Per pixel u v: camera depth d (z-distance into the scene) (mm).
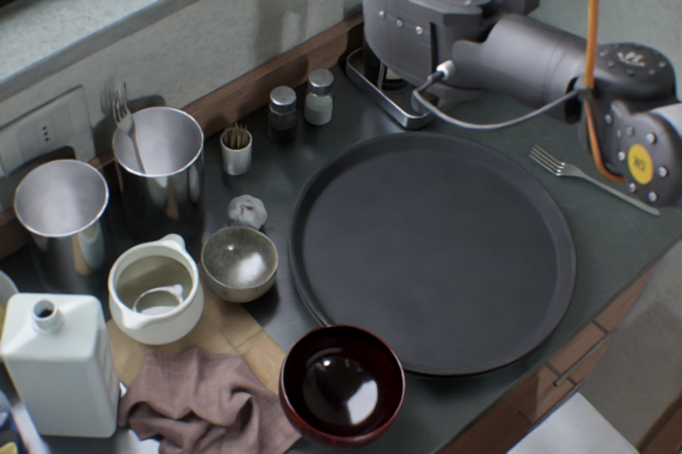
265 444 1013
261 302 1123
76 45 1002
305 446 1022
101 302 1104
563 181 1273
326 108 1274
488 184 1238
